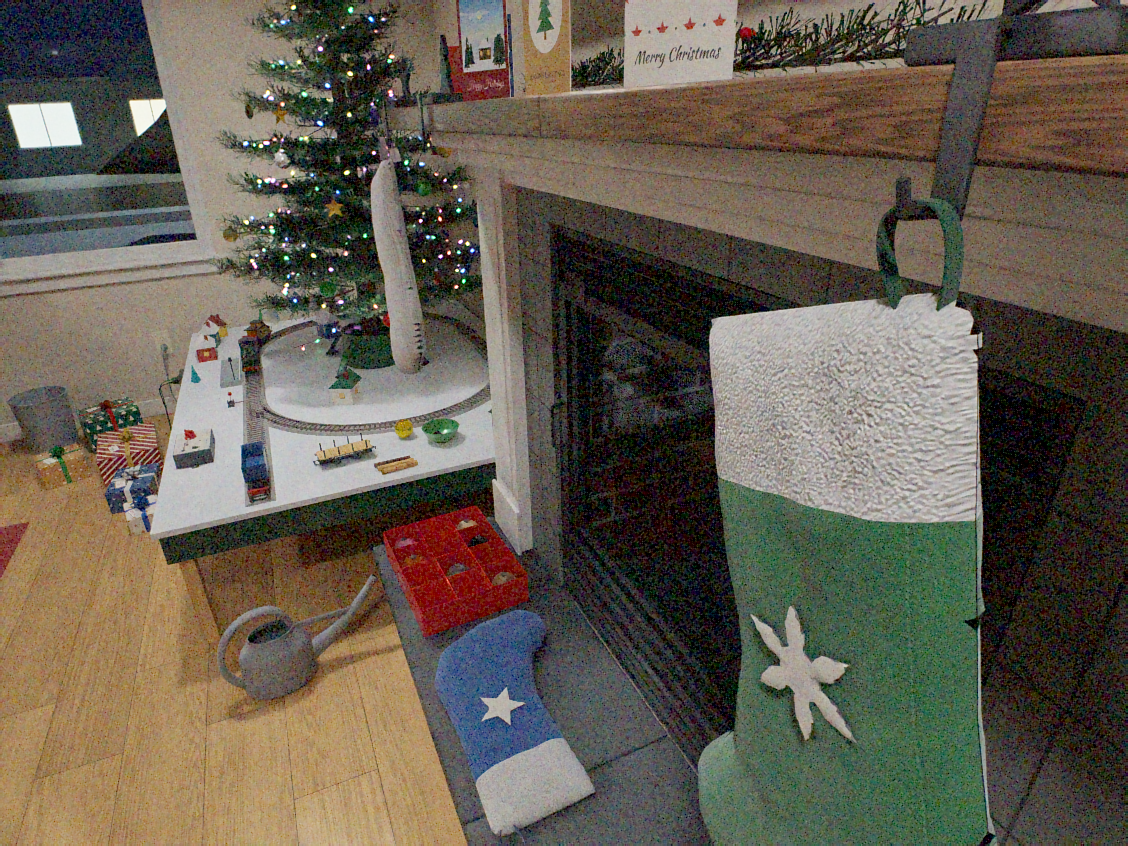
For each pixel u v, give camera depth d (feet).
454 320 10.354
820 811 1.223
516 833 3.287
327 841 4.221
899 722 1.005
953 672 0.955
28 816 4.354
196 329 10.287
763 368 1.169
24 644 5.854
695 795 3.458
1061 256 1.207
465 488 6.319
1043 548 1.551
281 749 4.860
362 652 5.756
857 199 1.430
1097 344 1.359
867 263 1.773
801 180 1.548
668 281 2.903
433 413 7.138
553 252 3.936
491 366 5.084
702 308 2.732
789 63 1.729
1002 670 1.711
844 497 1.008
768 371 1.149
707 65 1.508
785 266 2.164
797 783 1.280
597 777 3.567
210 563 6.942
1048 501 1.544
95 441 9.230
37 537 7.407
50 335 9.465
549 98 2.031
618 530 4.673
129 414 9.448
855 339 0.981
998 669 1.722
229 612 6.242
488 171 4.322
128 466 8.475
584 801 3.440
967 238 1.369
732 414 1.243
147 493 7.888
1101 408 1.376
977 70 0.817
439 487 6.192
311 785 4.590
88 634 5.974
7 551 7.130
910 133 0.955
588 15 3.057
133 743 4.903
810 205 1.748
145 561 6.982
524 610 4.799
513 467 5.133
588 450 4.343
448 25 9.468
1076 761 1.565
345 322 10.474
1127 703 1.432
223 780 4.624
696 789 3.489
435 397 7.615
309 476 5.986
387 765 4.734
